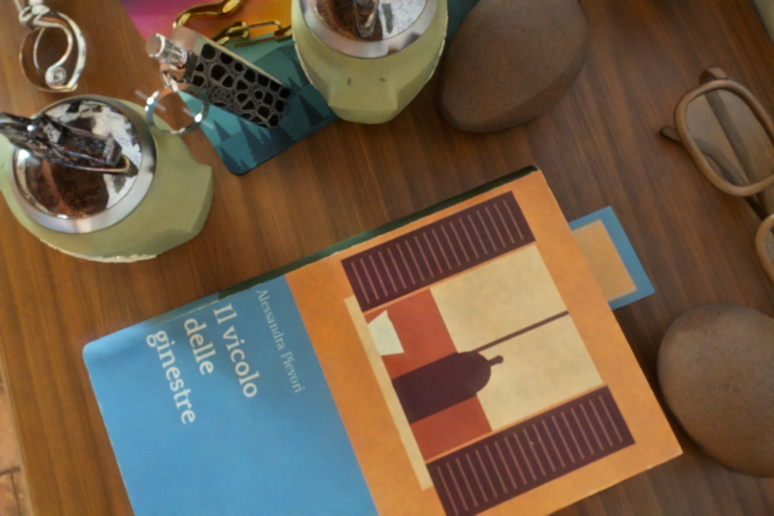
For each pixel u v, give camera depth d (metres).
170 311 0.304
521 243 0.305
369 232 0.311
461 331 0.297
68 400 0.321
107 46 0.359
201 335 0.296
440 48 0.313
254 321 0.297
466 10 0.362
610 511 0.312
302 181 0.344
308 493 0.282
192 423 0.288
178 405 0.289
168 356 0.294
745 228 0.341
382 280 0.301
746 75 0.358
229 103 0.305
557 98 0.319
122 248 0.288
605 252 0.321
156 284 0.333
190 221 0.290
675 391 0.284
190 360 0.293
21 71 0.356
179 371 0.292
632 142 0.350
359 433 0.287
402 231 0.306
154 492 0.282
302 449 0.286
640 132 0.351
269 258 0.336
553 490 0.283
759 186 0.304
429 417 0.289
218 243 0.337
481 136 0.350
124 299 0.331
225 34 0.348
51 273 0.334
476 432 0.288
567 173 0.346
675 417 0.291
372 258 0.304
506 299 0.300
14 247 0.336
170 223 0.289
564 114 0.353
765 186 0.304
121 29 0.362
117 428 0.287
